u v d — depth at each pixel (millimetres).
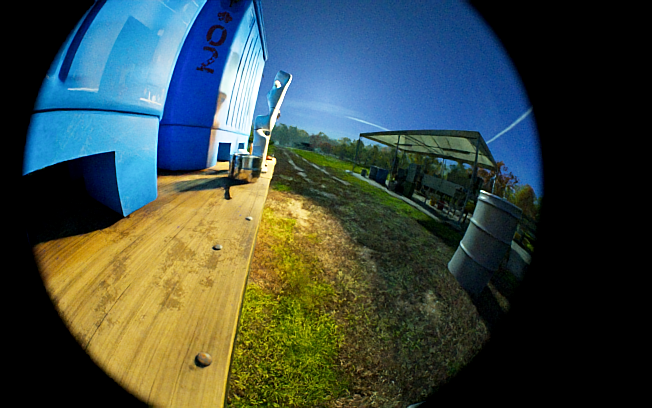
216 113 636
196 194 415
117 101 118
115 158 152
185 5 123
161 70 189
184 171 630
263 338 409
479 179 3100
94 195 171
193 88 498
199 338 78
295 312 560
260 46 959
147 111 202
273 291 686
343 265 951
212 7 332
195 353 60
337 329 457
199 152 635
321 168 6863
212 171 720
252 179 639
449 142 3329
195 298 124
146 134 223
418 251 1098
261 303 597
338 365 269
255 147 859
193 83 488
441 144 3927
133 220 208
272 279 768
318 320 523
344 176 5641
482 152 1744
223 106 692
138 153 211
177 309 100
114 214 192
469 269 441
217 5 339
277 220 1494
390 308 536
